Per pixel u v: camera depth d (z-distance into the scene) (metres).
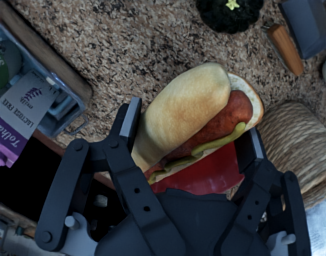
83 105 0.359
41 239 0.054
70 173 0.078
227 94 0.082
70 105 0.431
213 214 0.075
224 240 0.060
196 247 0.064
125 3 0.299
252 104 0.102
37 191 1.442
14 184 1.265
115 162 0.086
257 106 0.100
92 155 0.092
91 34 0.333
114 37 0.342
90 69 0.384
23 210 1.215
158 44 0.357
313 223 0.628
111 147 0.092
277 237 0.073
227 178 0.471
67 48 0.347
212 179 0.500
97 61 0.373
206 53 0.372
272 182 0.095
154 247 0.056
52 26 0.310
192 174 0.528
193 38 0.350
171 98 0.100
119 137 0.097
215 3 0.258
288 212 0.079
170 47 0.362
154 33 0.342
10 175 1.269
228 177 0.469
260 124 0.494
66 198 0.070
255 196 0.077
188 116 0.094
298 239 0.065
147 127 0.119
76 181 0.076
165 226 0.062
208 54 0.373
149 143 0.122
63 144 0.535
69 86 0.340
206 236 0.068
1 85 0.264
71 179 0.076
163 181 0.498
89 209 1.861
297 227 0.070
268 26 0.313
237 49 0.364
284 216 0.081
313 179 0.283
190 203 0.078
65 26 0.315
